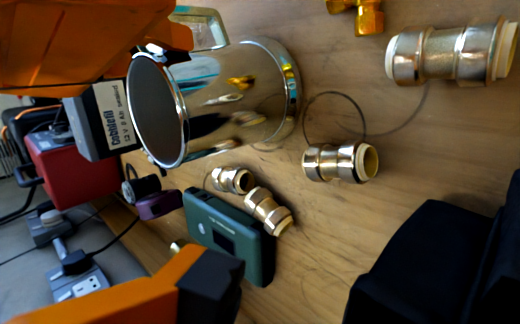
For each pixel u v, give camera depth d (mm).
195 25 327
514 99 149
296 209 299
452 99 169
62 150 621
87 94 461
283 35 243
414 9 169
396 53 153
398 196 212
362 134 218
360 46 199
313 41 224
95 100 472
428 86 176
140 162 616
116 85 489
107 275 610
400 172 206
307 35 226
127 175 708
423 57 148
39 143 652
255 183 337
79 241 730
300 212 296
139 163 623
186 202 420
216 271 58
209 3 299
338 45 210
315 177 224
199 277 55
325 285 303
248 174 329
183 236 564
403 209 213
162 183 559
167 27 180
